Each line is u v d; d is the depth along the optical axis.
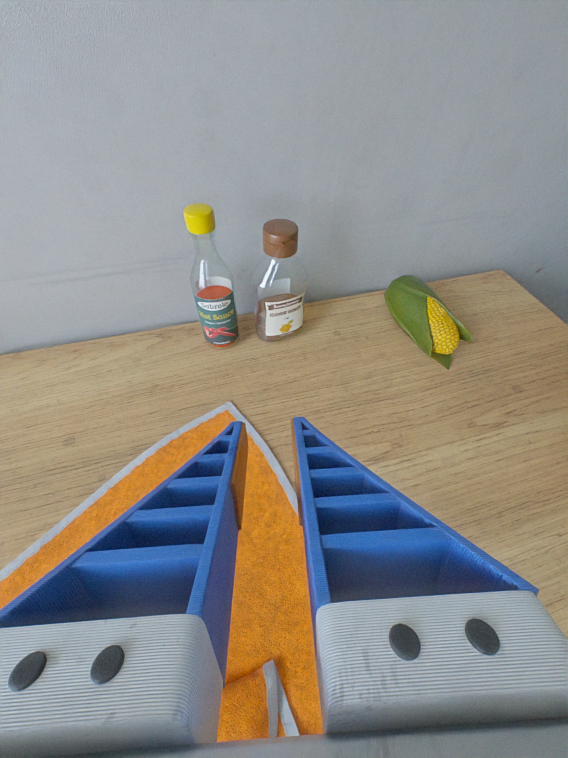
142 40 0.244
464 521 0.300
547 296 0.692
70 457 0.327
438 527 0.065
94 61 0.246
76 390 0.377
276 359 0.414
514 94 0.350
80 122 0.270
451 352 0.395
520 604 0.050
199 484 0.083
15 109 0.254
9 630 0.051
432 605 0.051
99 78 0.253
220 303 0.356
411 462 0.334
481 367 0.416
